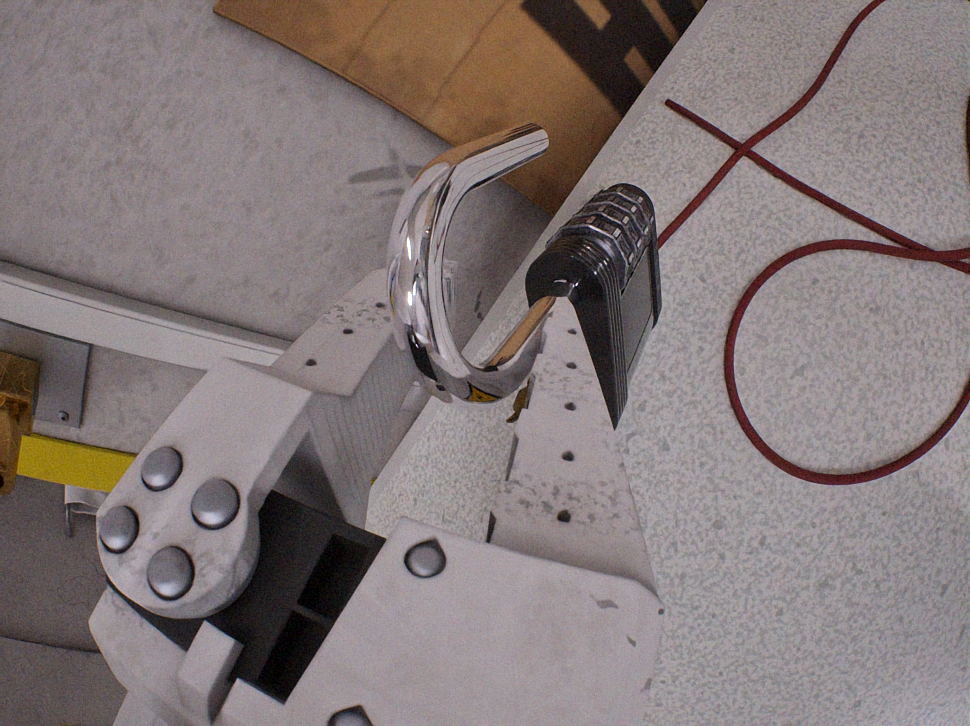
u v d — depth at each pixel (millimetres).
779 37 166
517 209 288
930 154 112
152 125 143
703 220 189
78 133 120
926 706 65
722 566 153
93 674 554
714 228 184
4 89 78
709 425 171
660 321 195
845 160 143
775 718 114
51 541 750
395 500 282
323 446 62
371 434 81
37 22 72
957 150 101
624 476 62
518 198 283
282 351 238
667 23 232
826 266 148
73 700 447
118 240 161
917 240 119
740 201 177
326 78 177
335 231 230
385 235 248
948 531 91
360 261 249
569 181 275
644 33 230
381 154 218
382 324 83
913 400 115
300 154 194
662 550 172
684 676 147
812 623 120
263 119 173
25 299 129
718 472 164
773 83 169
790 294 157
